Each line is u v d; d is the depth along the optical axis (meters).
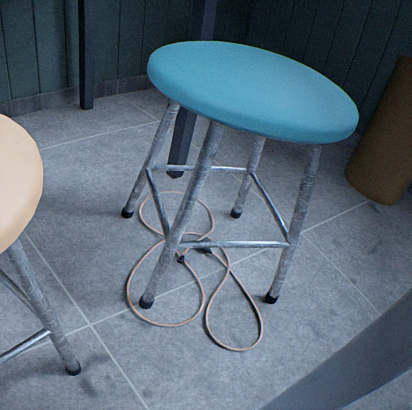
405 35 0.676
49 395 0.683
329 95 0.412
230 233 0.878
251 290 0.782
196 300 0.777
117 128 1.160
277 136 0.399
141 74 1.274
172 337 0.733
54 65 1.129
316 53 1.022
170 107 0.611
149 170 0.758
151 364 0.704
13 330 0.764
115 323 0.759
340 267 0.802
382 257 0.812
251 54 0.490
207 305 0.762
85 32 0.980
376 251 0.824
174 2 1.039
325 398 0.205
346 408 0.609
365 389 0.171
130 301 0.779
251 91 0.404
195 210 0.927
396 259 0.805
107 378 0.695
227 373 0.680
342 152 1.085
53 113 1.234
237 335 0.724
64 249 0.875
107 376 0.697
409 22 0.634
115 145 1.103
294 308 0.748
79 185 1.000
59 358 0.724
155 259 0.844
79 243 0.882
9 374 0.711
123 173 1.022
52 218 0.934
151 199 0.956
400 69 0.637
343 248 0.835
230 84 0.414
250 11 1.140
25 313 0.785
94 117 1.206
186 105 0.440
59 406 0.670
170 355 0.711
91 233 0.898
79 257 0.859
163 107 1.240
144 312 0.769
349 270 0.795
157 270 0.690
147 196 0.963
